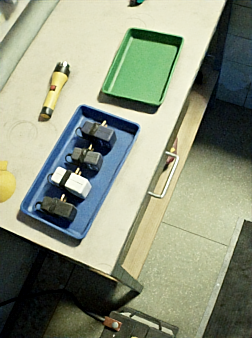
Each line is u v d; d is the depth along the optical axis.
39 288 1.521
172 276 1.475
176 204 1.582
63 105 0.857
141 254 1.226
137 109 0.828
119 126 0.815
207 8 0.915
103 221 0.744
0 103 0.883
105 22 0.937
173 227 1.547
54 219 0.756
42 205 0.721
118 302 1.463
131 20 0.929
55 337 1.440
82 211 0.755
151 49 0.883
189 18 0.909
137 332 1.003
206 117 1.715
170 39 0.874
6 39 0.849
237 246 1.483
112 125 0.819
